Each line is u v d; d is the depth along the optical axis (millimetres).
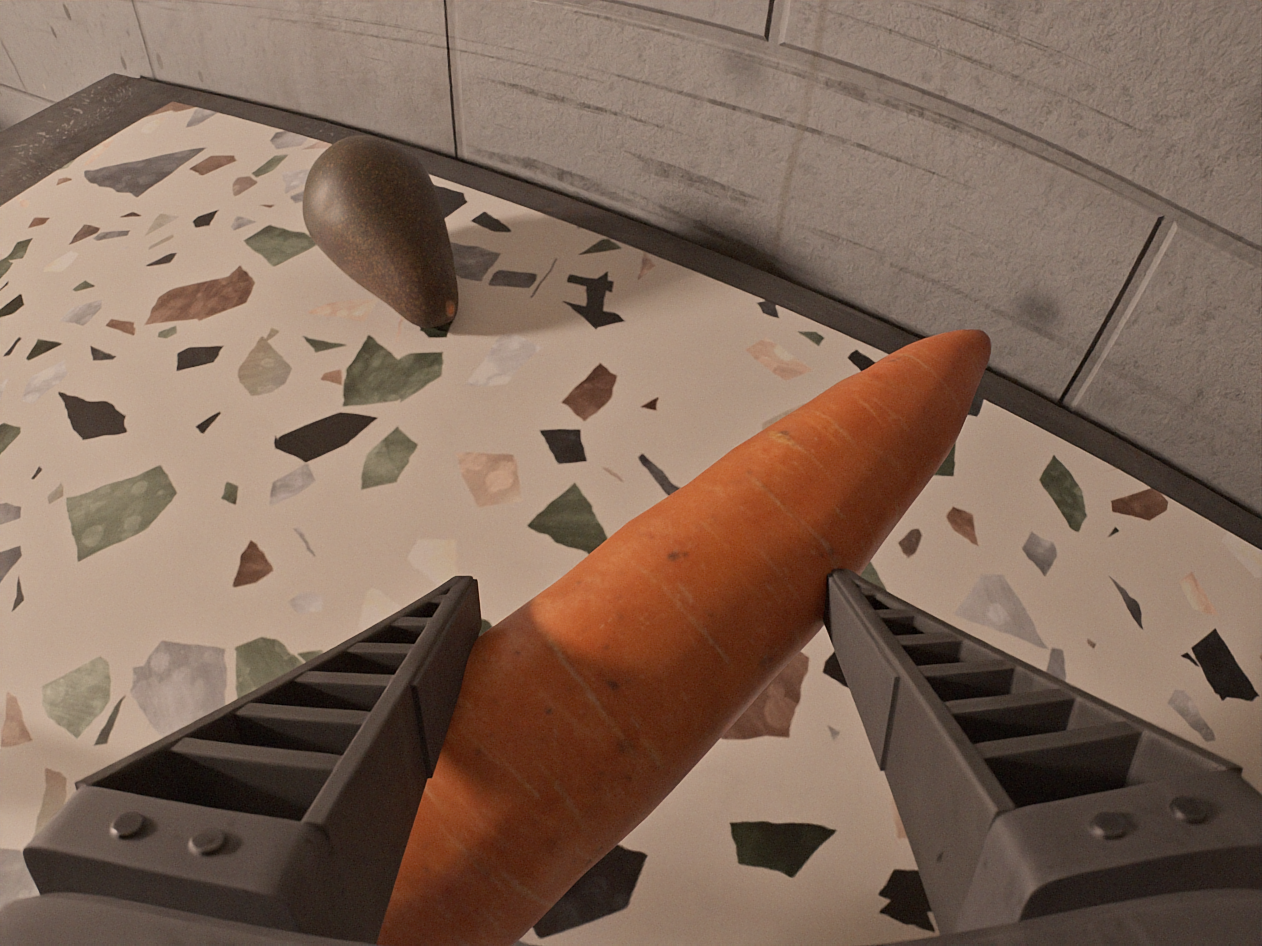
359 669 126
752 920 207
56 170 483
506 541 290
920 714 102
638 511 301
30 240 417
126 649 251
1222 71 225
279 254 398
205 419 322
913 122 321
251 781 92
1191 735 240
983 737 99
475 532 292
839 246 392
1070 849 67
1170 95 241
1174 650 264
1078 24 245
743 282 397
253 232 412
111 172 469
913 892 211
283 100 545
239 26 508
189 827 75
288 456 311
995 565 290
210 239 409
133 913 58
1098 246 306
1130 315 317
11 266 400
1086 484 318
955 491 313
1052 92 272
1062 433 341
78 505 289
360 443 316
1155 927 52
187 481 300
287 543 284
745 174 393
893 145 335
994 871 73
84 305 373
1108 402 355
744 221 414
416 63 453
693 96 375
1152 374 328
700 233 436
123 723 233
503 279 386
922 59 297
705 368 351
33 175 480
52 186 462
